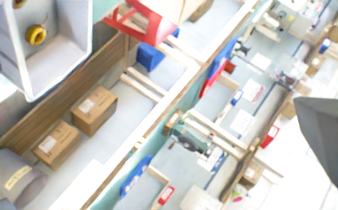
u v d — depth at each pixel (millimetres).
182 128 2155
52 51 561
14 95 1967
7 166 1865
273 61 3273
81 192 1715
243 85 3085
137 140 1928
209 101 2950
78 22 529
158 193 2506
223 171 2664
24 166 1898
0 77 522
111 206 2259
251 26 2779
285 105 2825
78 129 2649
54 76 540
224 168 2677
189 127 2656
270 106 3021
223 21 3424
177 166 2627
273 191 2610
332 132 61
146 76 2975
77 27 539
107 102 2491
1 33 426
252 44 3336
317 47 3070
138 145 1855
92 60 2247
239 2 3553
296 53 3366
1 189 1832
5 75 512
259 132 2878
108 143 2632
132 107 2811
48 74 539
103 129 2681
